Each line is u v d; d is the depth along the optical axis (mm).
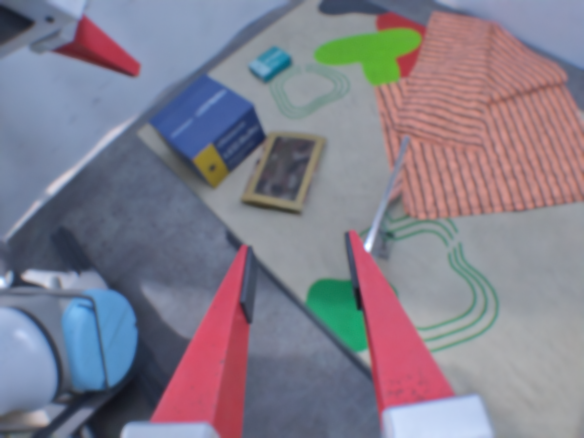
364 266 130
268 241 538
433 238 491
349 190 547
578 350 392
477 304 444
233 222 563
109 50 285
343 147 582
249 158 608
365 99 615
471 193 503
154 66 683
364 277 125
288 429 427
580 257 437
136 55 642
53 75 559
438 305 453
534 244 458
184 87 719
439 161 534
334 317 474
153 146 664
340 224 527
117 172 658
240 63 714
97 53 274
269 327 486
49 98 573
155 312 526
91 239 605
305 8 754
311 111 625
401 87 596
